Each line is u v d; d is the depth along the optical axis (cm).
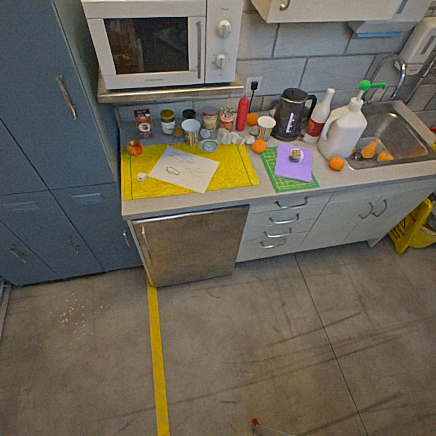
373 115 165.9
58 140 98.8
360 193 147.5
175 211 119.7
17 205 120.7
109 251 167.9
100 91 96.7
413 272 208.5
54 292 184.6
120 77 92.8
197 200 121.0
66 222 137.0
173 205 118.7
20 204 120.6
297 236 175.2
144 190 122.0
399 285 201.8
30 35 72.0
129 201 118.5
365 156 165.9
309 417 153.5
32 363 160.6
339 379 165.0
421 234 206.4
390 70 158.2
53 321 174.2
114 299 184.3
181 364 164.7
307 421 152.4
